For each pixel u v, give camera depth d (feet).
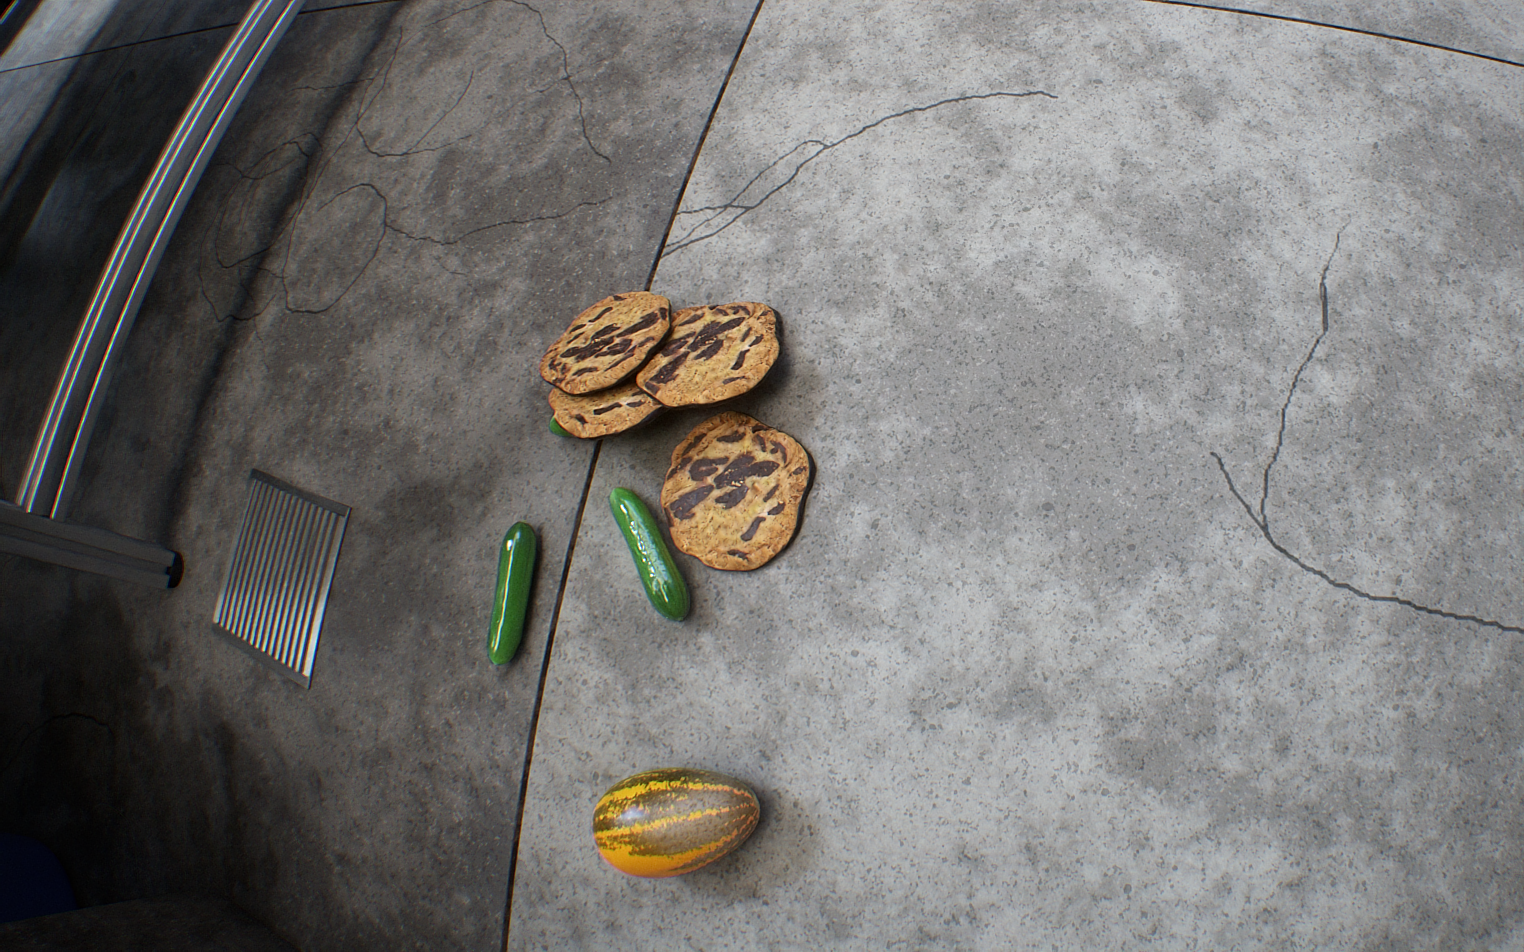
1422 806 1.709
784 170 2.545
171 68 3.138
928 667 1.912
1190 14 2.815
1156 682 1.886
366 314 2.358
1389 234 2.415
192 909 1.271
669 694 1.869
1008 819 1.748
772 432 2.141
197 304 2.401
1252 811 1.737
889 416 2.193
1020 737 1.836
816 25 2.823
